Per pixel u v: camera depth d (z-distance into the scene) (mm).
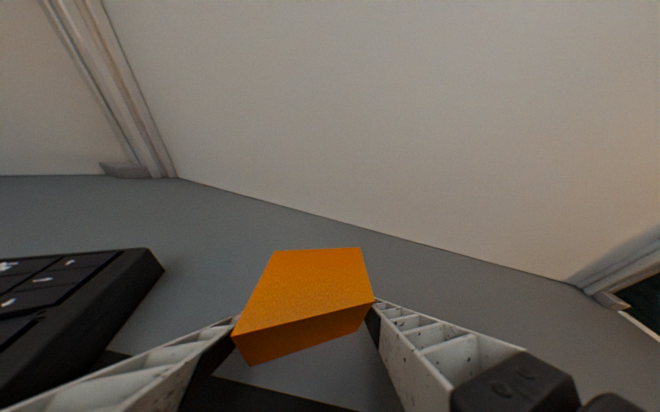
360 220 298
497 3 145
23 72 168
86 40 176
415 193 255
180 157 270
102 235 145
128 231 156
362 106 200
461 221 274
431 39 161
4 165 178
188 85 209
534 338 169
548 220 254
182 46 188
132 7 174
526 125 191
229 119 227
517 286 260
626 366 168
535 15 146
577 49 154
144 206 196
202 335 69
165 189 244
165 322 101
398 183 250
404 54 170
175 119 236
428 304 173
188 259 146
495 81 173
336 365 104
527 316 199
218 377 86
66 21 166
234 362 93
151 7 173
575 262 293
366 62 177
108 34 185
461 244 301
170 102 223
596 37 149
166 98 221
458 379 55
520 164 215
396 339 66
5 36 155
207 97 215
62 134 198
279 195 289
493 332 162
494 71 169
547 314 213
